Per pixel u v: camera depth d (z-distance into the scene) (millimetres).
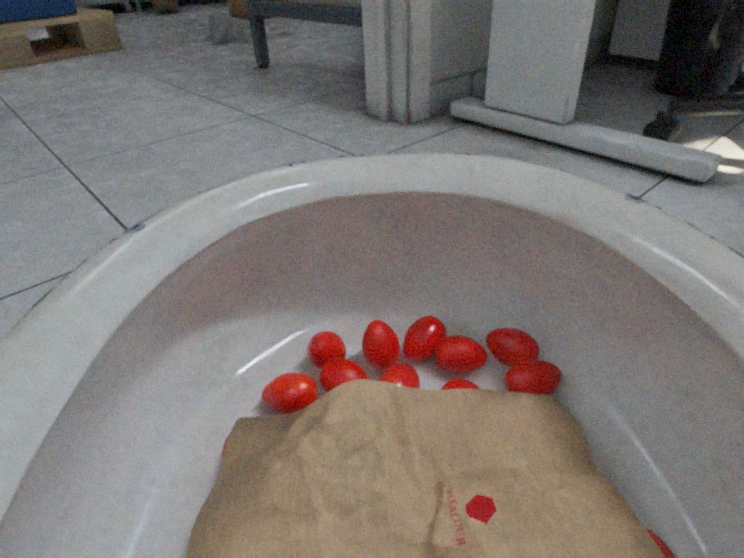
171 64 1660
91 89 1395
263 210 320
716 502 262
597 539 229
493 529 237
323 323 425
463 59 1055
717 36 1014
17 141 1019
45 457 236
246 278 387
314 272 420
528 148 875
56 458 245
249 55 1741
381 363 372
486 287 418
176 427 331
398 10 894
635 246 263
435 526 247
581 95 1157
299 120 1062
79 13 1896
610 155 799
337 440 271
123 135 1022
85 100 1289
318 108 1135
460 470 277
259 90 1301
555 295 383
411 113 998
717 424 272
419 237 415
